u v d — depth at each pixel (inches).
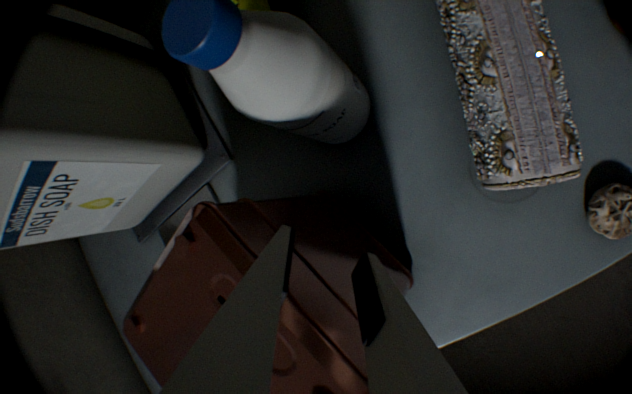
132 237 17.74
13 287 15.13
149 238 17.12
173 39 5.03
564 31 8.98
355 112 10.06
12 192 8.06
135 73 12.61
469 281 10.88
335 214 10.95
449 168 10.85
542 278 9.93
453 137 10.71
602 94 8.74
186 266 6.10
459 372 44.90
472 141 9.05
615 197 8.23
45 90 8.27
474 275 10.80
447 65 10.56
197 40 4.82
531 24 6.02
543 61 6.02
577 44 8.87
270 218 7.29
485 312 10.73
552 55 6.08
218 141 14.34
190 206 15.34
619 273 35.69
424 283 11.50
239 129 14.11
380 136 11.69
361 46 11.67
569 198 9.44
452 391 2.27
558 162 6.07
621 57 8.30
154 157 11.65
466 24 7.00
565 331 38.84
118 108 10.70
